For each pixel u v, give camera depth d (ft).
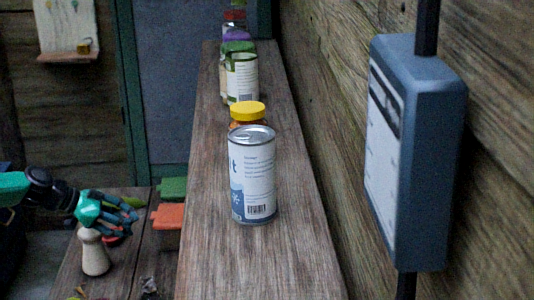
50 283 10.260
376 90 1.568
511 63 1.184
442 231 1.421
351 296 3.092
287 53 6.163
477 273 1.416
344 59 2.962
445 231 1.422
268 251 2.977
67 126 11.022
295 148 3.983
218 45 6.113
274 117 4.449
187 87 6.873
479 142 1.358
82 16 10.119
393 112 1.410
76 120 10.993
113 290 5.429
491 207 1.345
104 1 10.181
